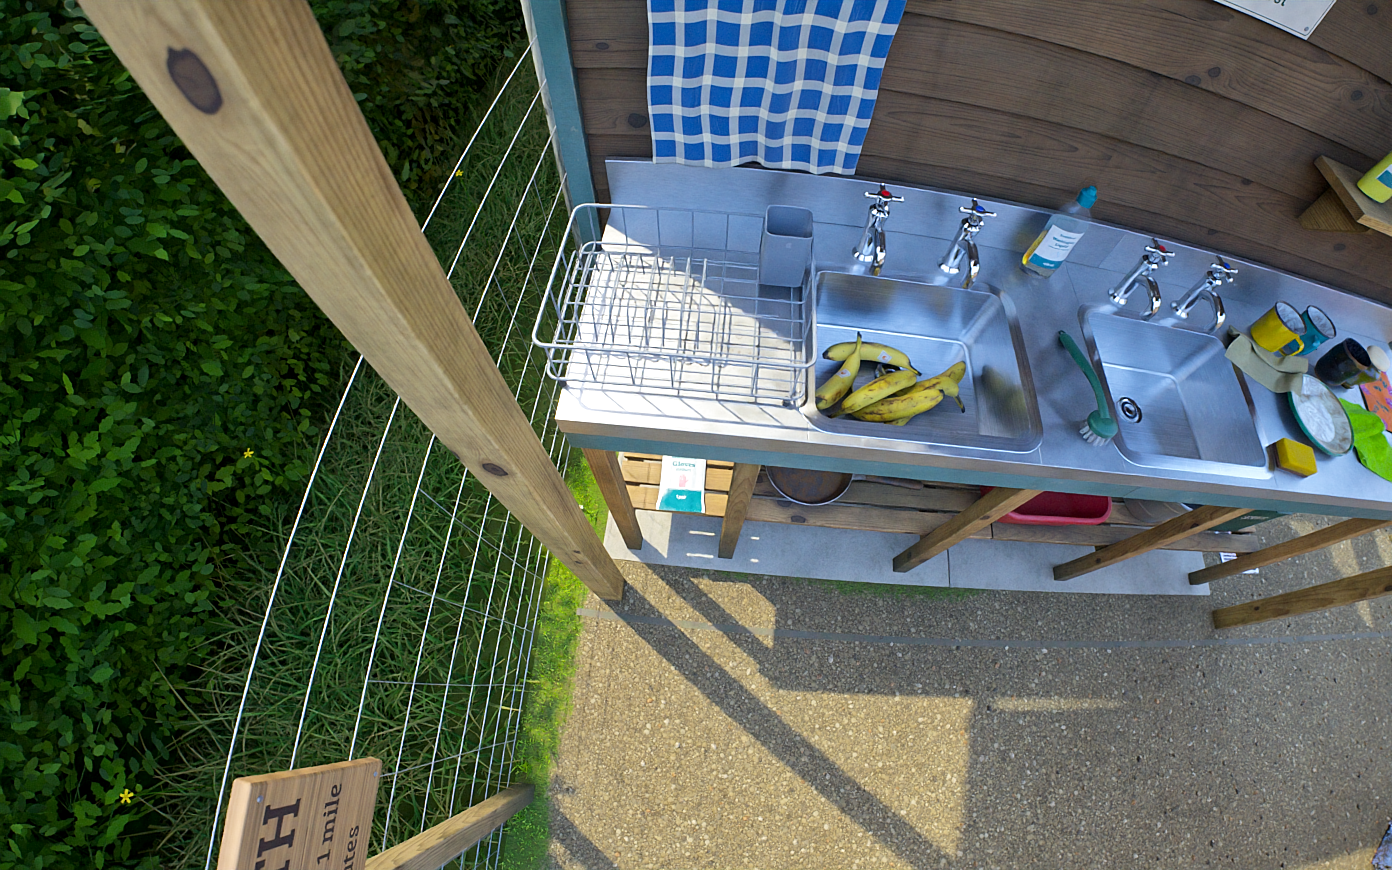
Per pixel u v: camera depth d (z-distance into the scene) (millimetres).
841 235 976
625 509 1257
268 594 1389
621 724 1412
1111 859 1200
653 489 1405
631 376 787
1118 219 876
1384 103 509
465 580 1464
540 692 1445
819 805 1317
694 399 817
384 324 363
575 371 840
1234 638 1462
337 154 259
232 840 344
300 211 261
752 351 857
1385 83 485
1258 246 839
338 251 292
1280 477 763
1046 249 876
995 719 1401
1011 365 872
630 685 1459
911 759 1363
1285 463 754
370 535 1593
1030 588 1562
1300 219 733
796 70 677
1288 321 864
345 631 1502
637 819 1302
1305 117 579
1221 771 1278
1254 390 845
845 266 938
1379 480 758
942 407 983
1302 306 909
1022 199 887
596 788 1336
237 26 172
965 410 980
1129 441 955
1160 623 1501
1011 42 638
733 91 716
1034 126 752
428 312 390
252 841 359
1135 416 980
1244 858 1149
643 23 692
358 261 301
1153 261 822
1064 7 569
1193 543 1326
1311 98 552
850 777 1347
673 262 856
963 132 788
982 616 1534
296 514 1608
